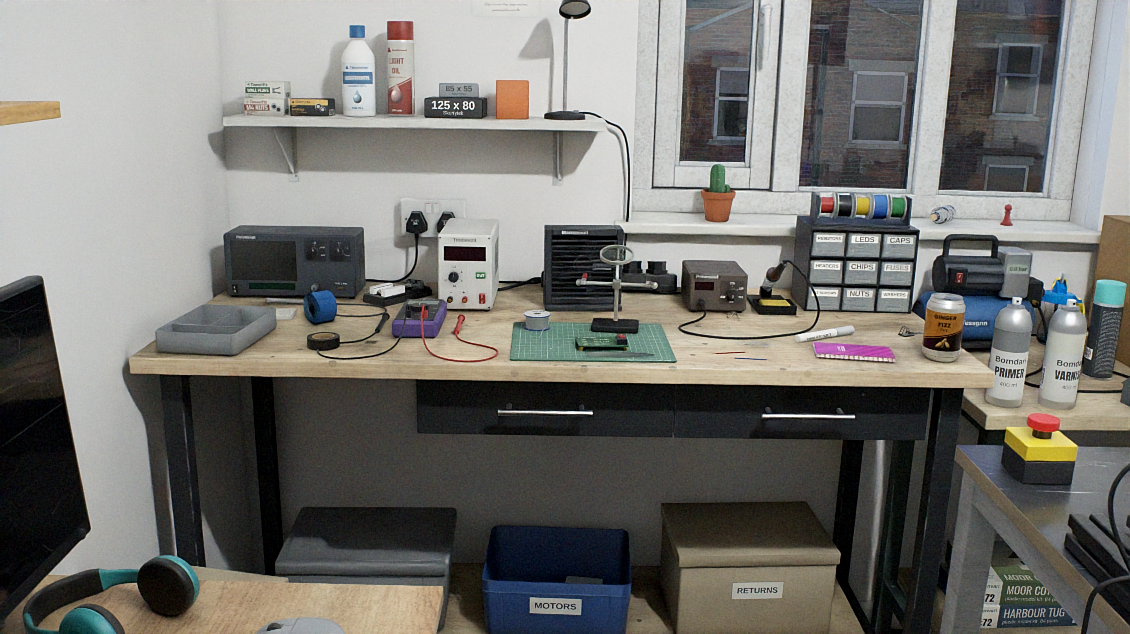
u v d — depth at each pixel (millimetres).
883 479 2426
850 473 2339
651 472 2419
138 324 1767
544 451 2404
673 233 2230
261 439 2314
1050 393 1803
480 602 2252
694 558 2062
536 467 2415
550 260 2024
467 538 2463
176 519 1810
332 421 2384
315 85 2183
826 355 1748
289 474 2419
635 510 2445
